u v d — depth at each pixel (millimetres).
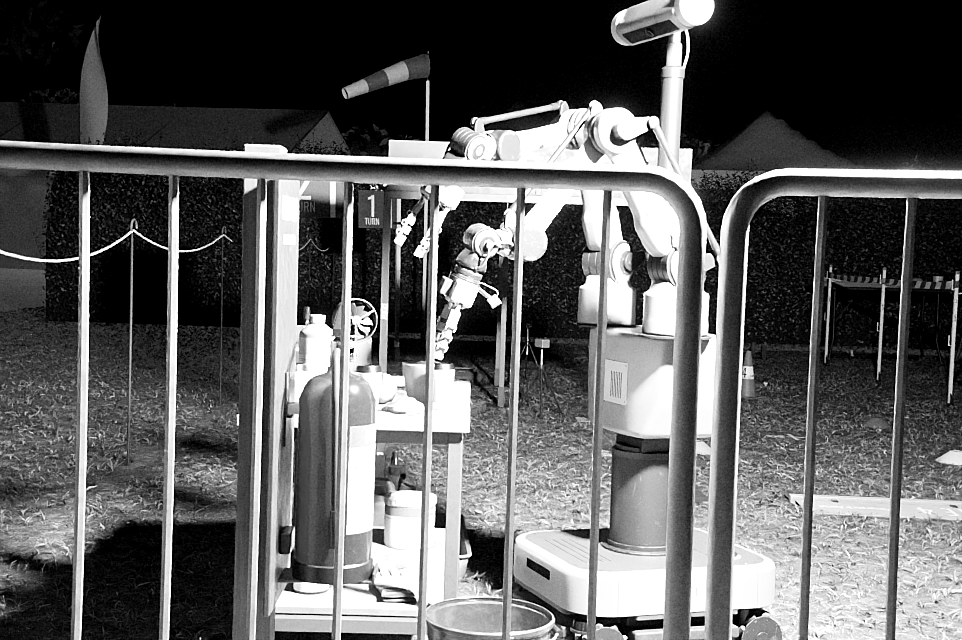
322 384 2427
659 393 3055
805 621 1873
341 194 6789
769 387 9724
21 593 3597
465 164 1822
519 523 4600
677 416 1846
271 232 2426
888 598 1874
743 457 6353
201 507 4773
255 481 1860
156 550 4115
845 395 9359
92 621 3363
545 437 6777
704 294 3030
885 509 5134
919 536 4721
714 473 1855
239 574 2469
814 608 3703
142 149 1825
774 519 4903
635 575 3018
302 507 2447
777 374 10808
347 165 1819
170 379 1850
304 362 2926
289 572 2511
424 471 1860
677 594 1860
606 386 3227
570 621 3094
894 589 1871
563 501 5087
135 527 4344
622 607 3006
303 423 2440
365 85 12026
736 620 3170
